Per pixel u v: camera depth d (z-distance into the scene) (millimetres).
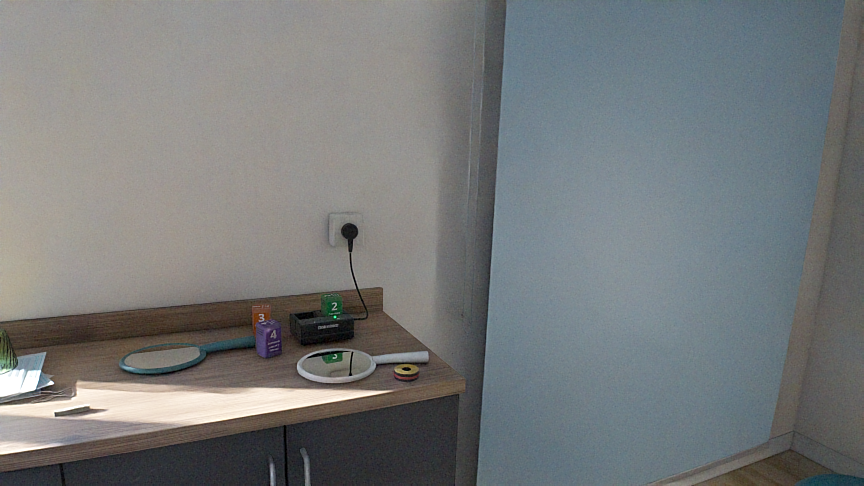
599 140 1615
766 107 1885
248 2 1264
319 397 1039
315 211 1425
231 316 1369
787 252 2105
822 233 2354
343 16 1358
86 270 1234
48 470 855
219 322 1360
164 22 1202
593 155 1617
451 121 1532
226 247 1352
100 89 1176
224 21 1251
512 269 1584
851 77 2239
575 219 1639
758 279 2063
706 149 1804
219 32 1252
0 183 1132
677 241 1837
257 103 1316
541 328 1674
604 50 1556
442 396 1123
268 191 1367
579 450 1856
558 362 1731
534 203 1567
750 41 1788
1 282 1167
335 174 1428
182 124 1258
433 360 1221
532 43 1458
